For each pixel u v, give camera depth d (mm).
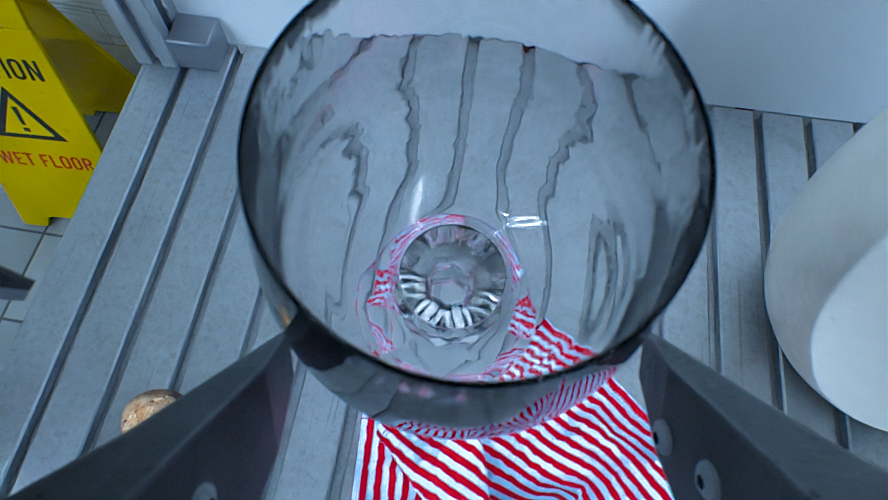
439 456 450
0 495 468
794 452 83
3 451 475
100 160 585
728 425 91
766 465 82
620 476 464
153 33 591
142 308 534
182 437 88
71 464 83
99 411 493
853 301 389
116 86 1394
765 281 485
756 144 619
